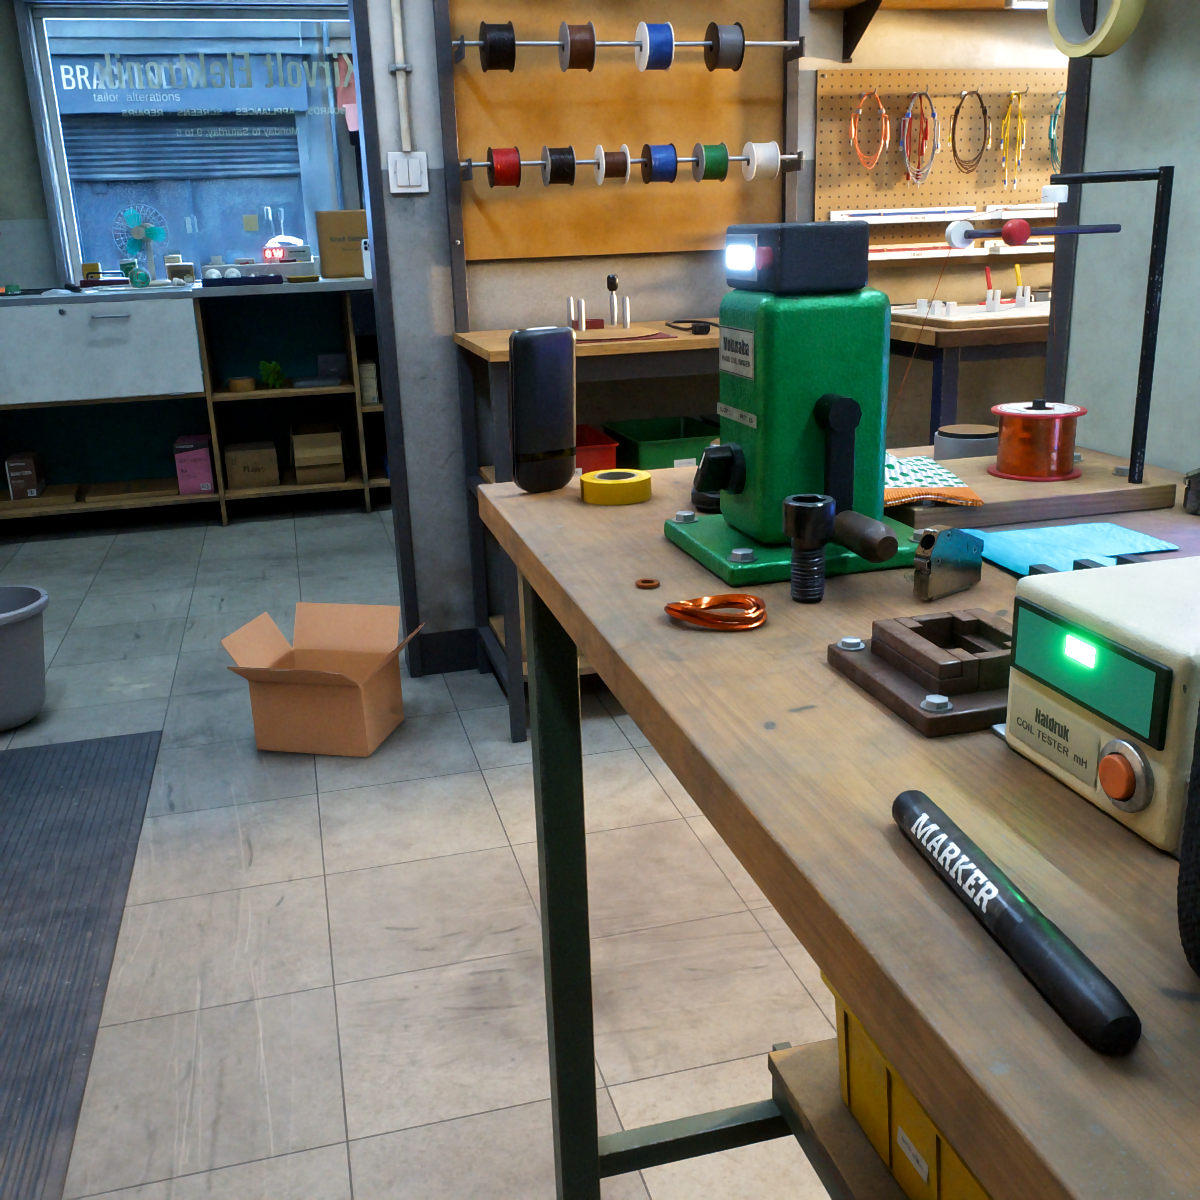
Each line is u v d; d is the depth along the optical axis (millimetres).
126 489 4680
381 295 2708
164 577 3953
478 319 2784
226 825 2264
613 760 2480
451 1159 1429
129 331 4331
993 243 3046
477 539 2890
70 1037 1670
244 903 1996
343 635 2709
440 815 2273
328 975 1794
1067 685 445
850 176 2904
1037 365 3193
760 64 2765
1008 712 491
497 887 2017
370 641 2694
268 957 1844
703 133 2775
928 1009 335
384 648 2685
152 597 3735
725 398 783
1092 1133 288
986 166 2986
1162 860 407
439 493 2875
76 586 3885
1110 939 364
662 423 2835
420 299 2738
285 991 1759
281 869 2099
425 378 2791
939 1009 335
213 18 6152
